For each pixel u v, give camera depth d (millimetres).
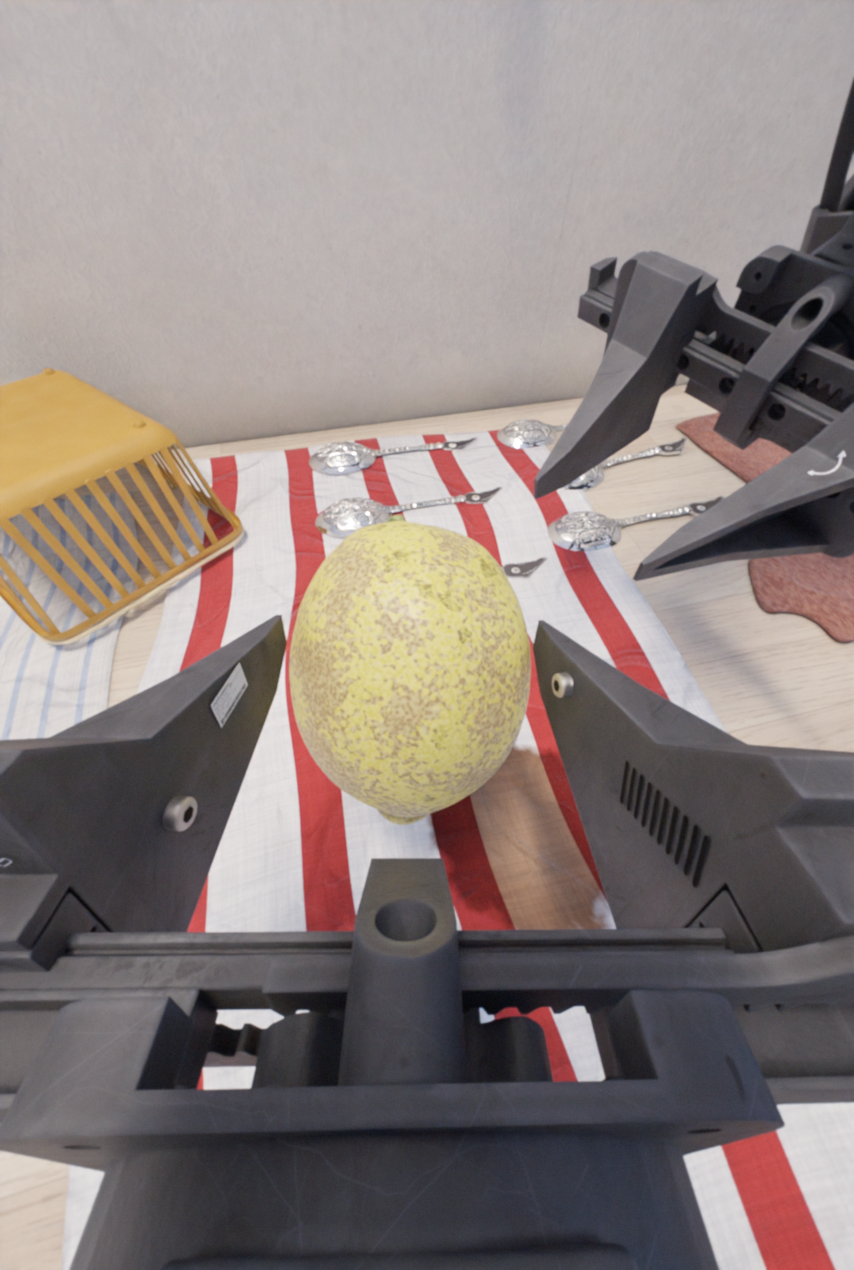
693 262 370
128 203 269
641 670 252
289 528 323
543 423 400
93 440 236
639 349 152
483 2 241
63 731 73
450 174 292
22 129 238
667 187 326
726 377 161
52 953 56
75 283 291
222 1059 61
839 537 152
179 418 371
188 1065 52
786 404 147
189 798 80
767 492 128
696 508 333
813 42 284
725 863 62
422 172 289
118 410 257
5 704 239
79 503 229
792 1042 55
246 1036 60
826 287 130
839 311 138
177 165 261
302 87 250
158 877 78
